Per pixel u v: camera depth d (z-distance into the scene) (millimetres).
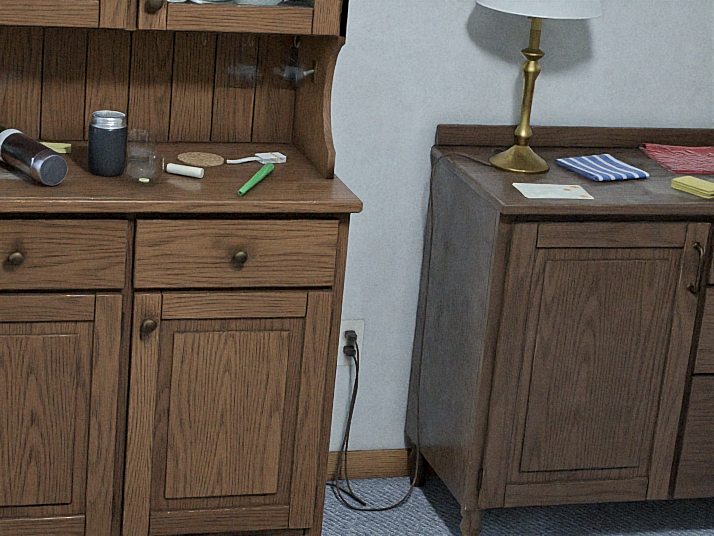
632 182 4002
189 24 3584
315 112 3870
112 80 3892
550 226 3809
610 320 3931
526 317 3867
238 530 3870
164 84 3928
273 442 3826
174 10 3566
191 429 3761
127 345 3676
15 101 3846
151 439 3739
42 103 3865
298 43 3760
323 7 3652
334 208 3653
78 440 3703
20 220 3504
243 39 3946
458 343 4034
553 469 4017
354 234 4212
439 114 4173
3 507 3705
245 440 3805
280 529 3922
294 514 3896
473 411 3947
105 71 3881
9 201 3456
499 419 3930
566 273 3860
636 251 3901
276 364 3767
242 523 3867
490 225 3839
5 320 3562
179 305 3658
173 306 3655
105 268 3586
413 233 4255
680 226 3901
